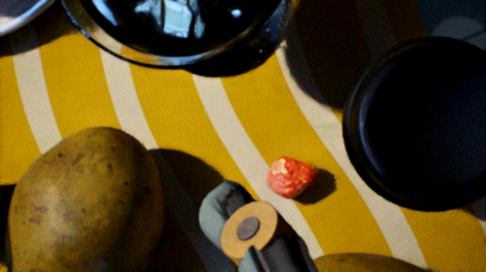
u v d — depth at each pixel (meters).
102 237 0.323
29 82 0.395
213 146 0.385
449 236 0.375
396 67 0.270
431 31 0.374
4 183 0.397
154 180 0.346
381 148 0.271
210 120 0.385
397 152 0.270
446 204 0.269
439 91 0.270
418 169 0.270
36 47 0.394
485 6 0.371
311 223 0.381
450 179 0.269
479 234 0.373
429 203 0.269
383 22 0.375
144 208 0.336
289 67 0.380
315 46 0.379
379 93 0.272
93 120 0.391
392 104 0.271
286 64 0.381
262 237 0.166
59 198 0.323
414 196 0.268
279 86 0.380
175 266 0.389
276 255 0.162
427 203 0.269
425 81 0.271
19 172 0.396
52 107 0.393
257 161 0.382
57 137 0.393
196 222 0.387
